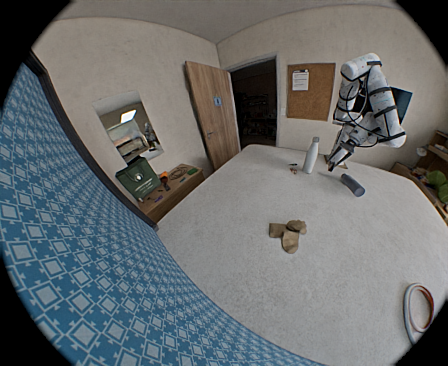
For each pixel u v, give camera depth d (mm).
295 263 276
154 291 115
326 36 405
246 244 368
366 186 424
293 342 99
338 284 177
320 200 451
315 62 679
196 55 902
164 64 691
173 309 105
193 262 332
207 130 1379
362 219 300
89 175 176
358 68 165
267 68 2234
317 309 148
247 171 768
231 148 2048
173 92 929
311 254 282
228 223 457
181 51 739
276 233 376
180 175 1075
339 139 556
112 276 72
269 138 3970
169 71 773
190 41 735
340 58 490
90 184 162
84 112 341
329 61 583
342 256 235
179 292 167
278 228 392
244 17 516
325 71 681
